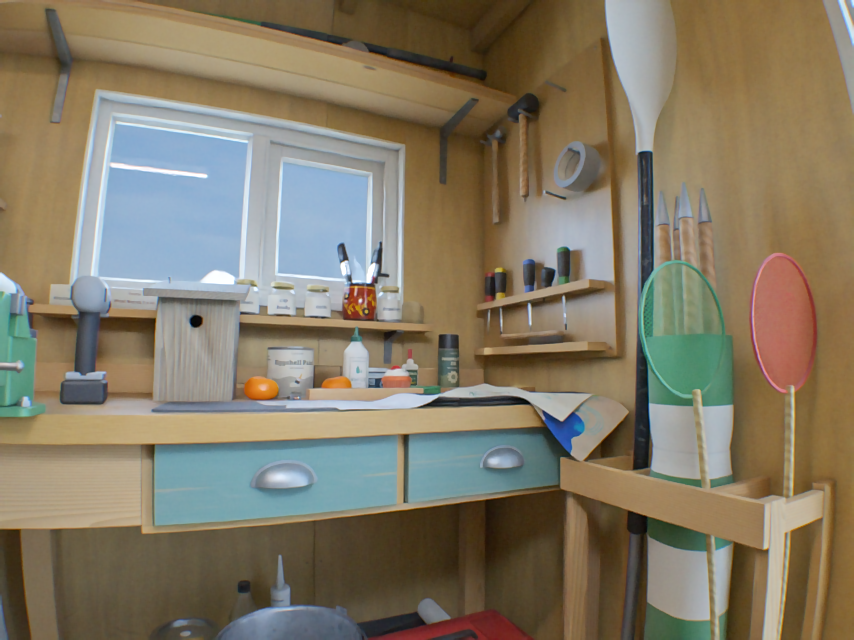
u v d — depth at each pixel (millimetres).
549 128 1304
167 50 1137
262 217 1362
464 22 1636
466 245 1598
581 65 1188
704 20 875
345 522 1352
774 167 757
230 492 706
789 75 725
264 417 709
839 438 648
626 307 1056
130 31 1049
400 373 1134
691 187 912
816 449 679
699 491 641
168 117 1268
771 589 555
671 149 956
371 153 1523
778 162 751
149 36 1075
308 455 761
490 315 1540
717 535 609
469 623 1076
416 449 841
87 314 786
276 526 1270
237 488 711
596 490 822
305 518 765
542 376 1313
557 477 968
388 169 1545
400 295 1482
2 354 500
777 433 739
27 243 1065
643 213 873
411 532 1434
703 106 885
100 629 1058
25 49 1052
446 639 979
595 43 1141
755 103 786
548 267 1231
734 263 826
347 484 784
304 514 751
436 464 855
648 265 866
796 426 711
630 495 753
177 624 1056
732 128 829
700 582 699
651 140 877
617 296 1069
